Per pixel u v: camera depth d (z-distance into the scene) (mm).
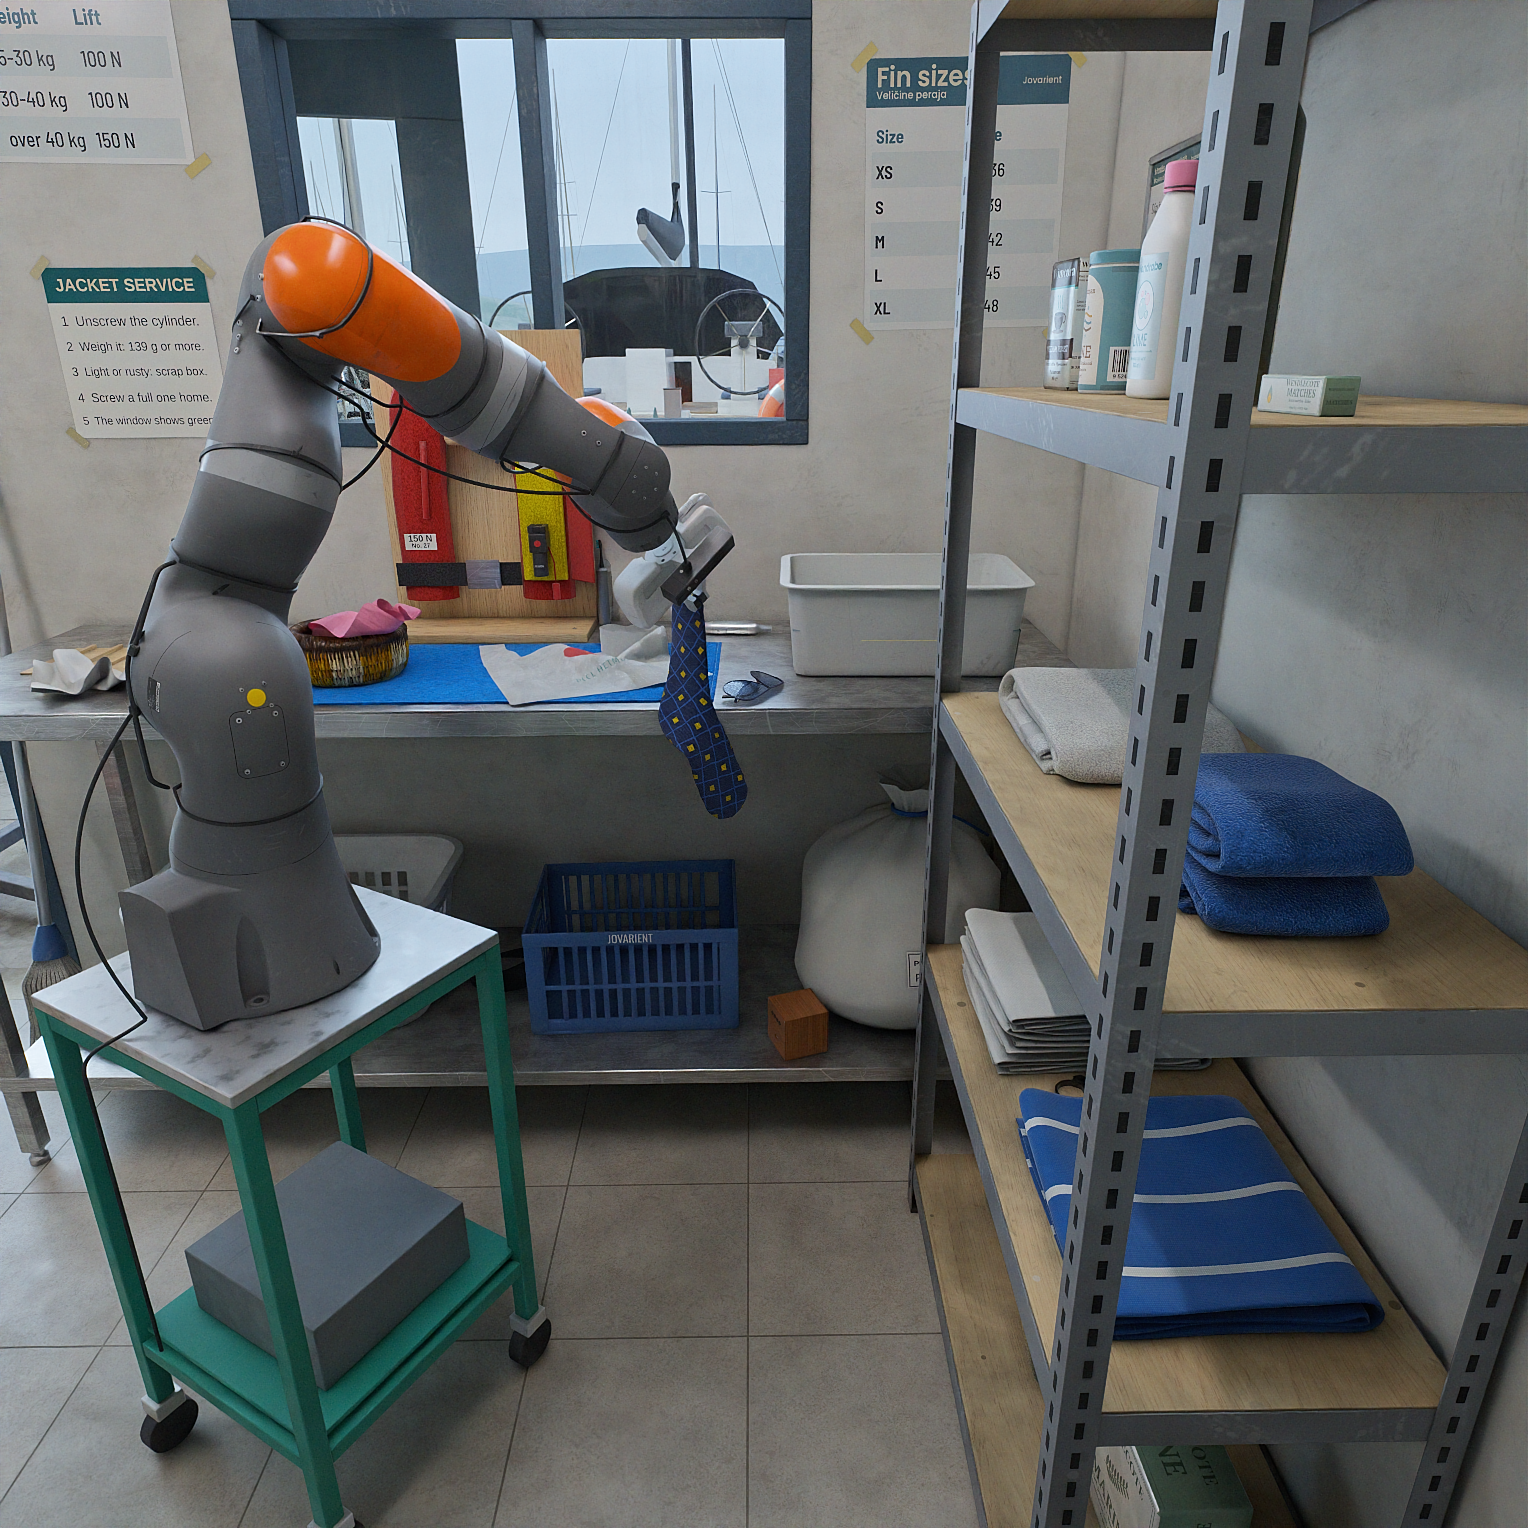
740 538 2183
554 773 2361
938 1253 1688
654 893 2298
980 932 1565
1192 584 695
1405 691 1094
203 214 1958
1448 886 1029
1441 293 1031
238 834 1151
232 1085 1084
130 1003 1223
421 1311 1444
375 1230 1444
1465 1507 1012
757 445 2118
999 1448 1386
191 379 2057
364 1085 1964
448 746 2335
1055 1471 991
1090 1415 965
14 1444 1504
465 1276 1498
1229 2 598
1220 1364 1016
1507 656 945
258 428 1093
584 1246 1834
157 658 1086
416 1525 1397
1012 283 2018
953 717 1481
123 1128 2121
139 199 1948
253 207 1955
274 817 1163
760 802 2393
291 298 1058
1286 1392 988
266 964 1199
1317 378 732
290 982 1206
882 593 1774
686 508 1529
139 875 2359
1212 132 621
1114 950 805
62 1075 1266
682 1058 1995
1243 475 673
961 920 1985
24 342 2031
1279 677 1355
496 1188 1963
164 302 2008
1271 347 870
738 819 2407
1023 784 1249
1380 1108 1144
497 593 2176
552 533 2054
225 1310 1407
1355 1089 1192
